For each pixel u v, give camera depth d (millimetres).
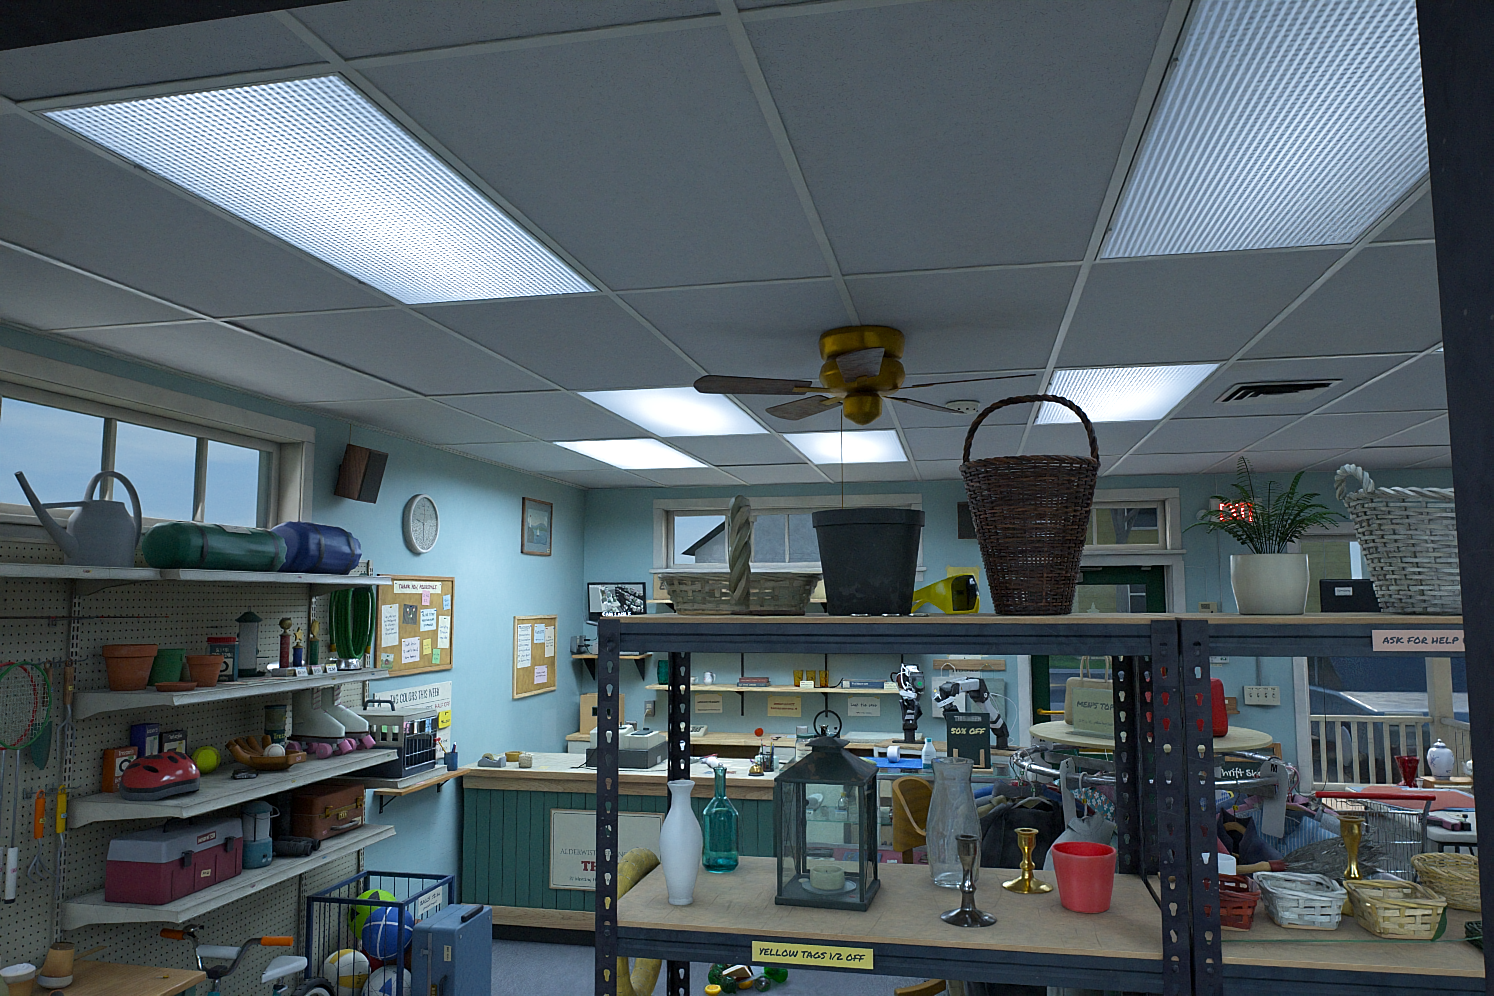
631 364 3627
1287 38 1500
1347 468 1701
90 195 2083
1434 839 4834
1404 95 1670
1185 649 1543
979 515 1785
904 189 2076
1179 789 1526
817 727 7246
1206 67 1584
